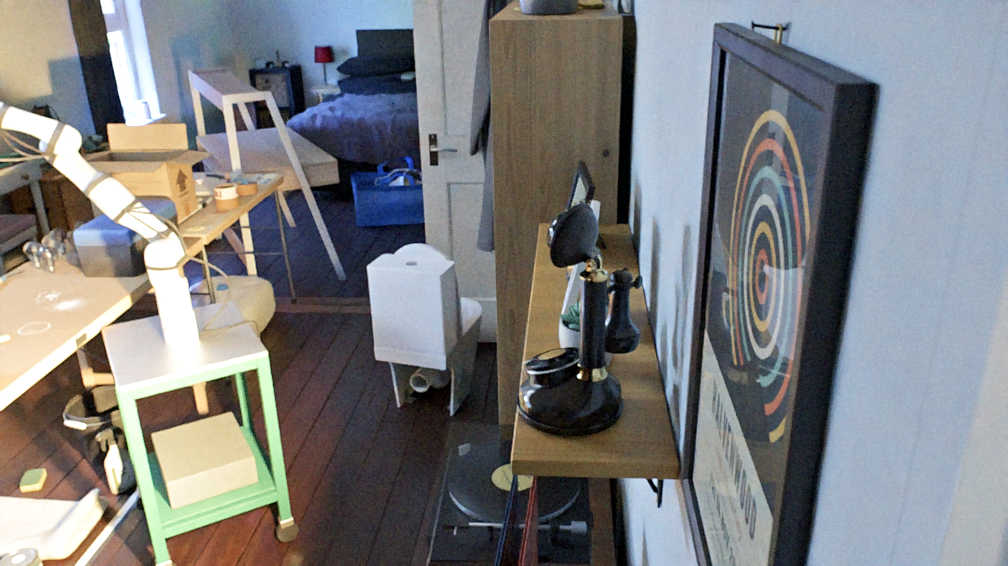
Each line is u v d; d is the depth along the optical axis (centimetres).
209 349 242.2
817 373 40.2
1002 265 24.6
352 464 306.6
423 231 565.0
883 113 34.1
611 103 169.7
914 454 30.7
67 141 226.6
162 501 252.6
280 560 258.4
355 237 555.5
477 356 387.4
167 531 242.6
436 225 376.4
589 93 169.2
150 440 324.4
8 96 508.8
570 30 164.8
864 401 35.9
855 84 34.9
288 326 422.8
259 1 827.4
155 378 226.0
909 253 31.3
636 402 106.1
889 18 33.6
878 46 34.8
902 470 31.8
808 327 39.3
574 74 168.0
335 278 485.1
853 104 35.2
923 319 30.0
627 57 191.1
